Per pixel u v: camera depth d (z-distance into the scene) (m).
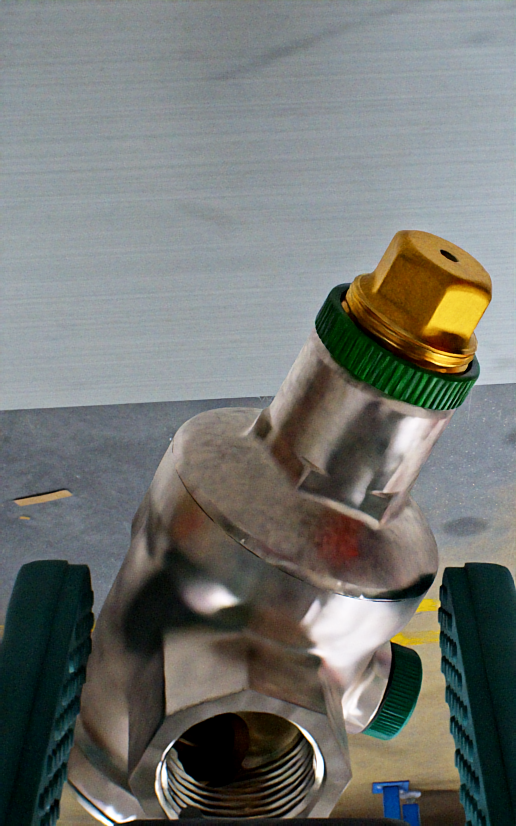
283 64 0.287
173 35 0.279
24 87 0.288
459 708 0.254
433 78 0.293
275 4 0.274
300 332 0.368
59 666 0.251
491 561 2.953
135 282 0.345
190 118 0.298
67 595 0.269
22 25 0.274
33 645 0.254
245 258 0.340
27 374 0.375
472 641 0.262
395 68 0.290
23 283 0.342
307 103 0.297
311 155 0.311
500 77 0.295
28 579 0.272
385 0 0.275
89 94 0.291
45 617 0.262
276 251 0.338
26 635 0.257
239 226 0.330
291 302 0.356
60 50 0.280
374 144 0.309
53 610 0.264
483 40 0.285
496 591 0.275
